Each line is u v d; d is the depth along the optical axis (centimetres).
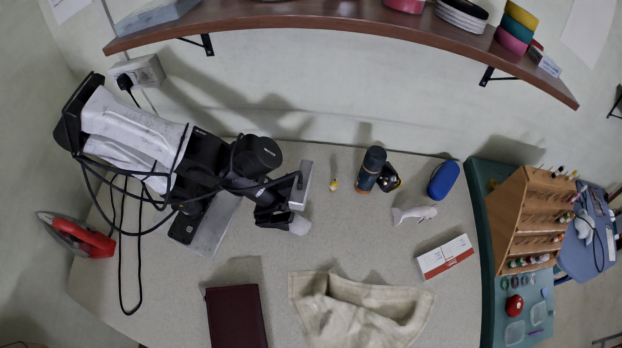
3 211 25.2
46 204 44.1
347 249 50.8
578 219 39.1
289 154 65.2
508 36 19.0
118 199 58.7
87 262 47.3
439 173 56.1
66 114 19.8
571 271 33.0
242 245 51.8
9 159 27.7
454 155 63.3
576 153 42.8
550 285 34.8
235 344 36.9
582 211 38.9
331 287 44.9
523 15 14.9
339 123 61.0
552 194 36.3
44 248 41.4
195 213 52.3
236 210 56.2
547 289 34.2
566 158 47.2
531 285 36.8
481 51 18.6
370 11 21.6
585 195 46.1
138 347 82.4
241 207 57.0
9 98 23.6
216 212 55.1
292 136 68.4
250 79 51.8
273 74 50.0
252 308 40.9
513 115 43.6
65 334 40.0
